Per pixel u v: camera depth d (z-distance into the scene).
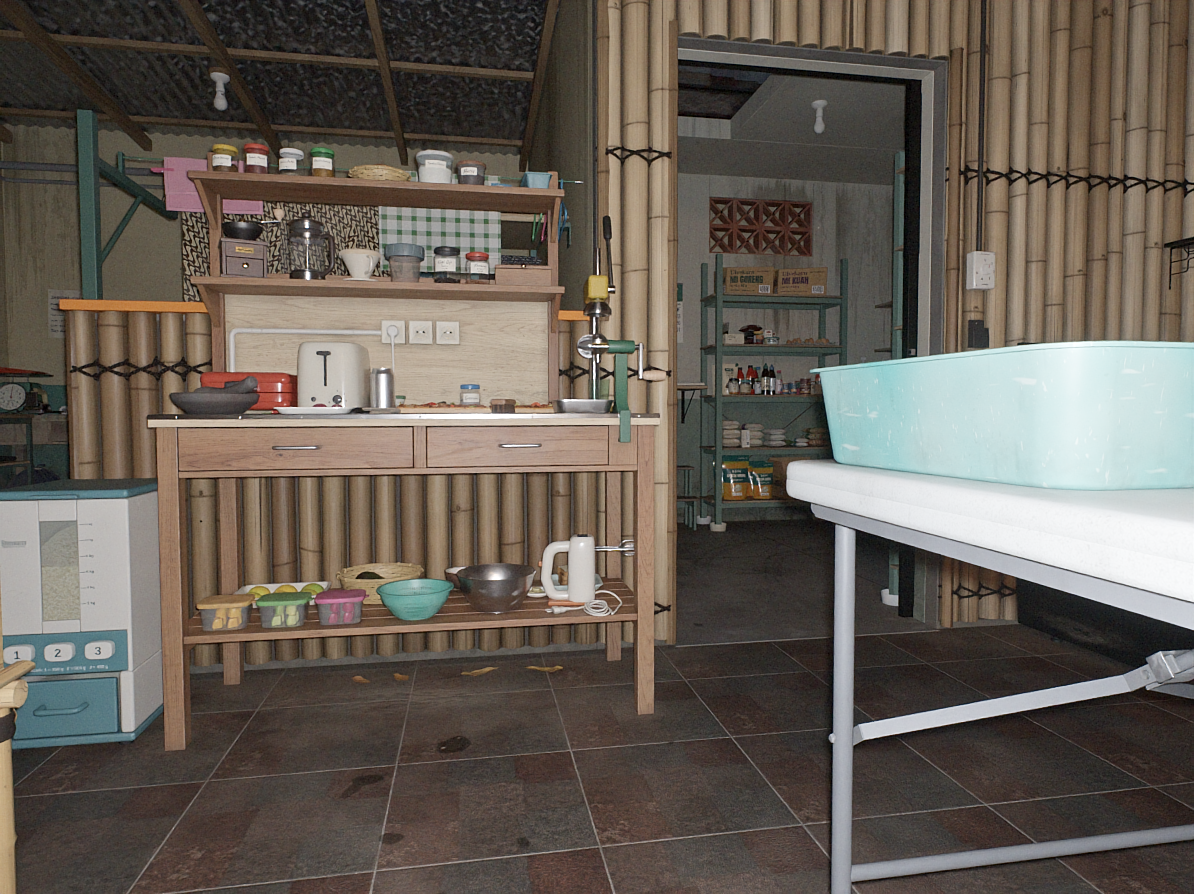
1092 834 1.418
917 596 2.869
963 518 0.603
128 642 1.788
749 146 4.779
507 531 2.414
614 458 1.942
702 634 2.684
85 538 1.761
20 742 1.755
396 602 1.879
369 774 1.658
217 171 2.001
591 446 1.927
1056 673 2.289
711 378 5.421
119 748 1.789
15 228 4.580
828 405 0.905
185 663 1.788
